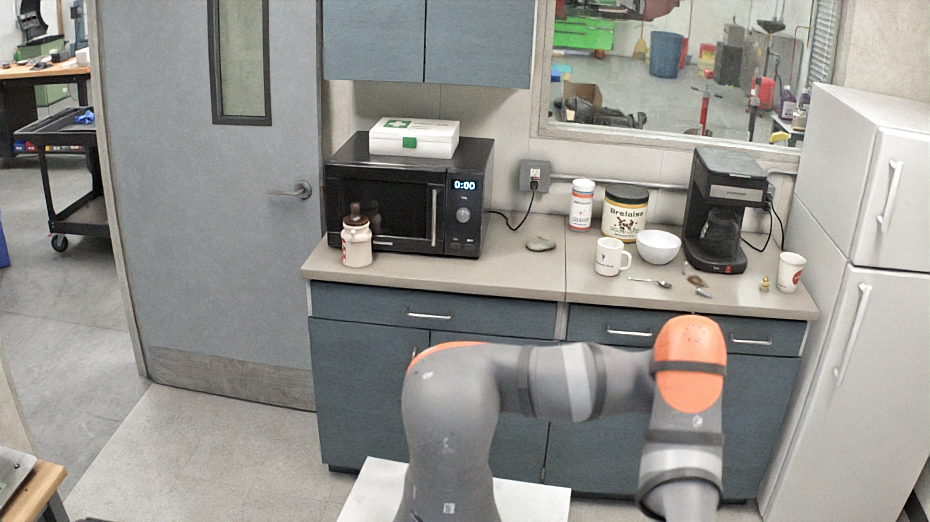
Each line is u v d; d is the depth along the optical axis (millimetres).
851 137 1945
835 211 2057
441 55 2122
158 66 2376
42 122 4106
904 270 1910
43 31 8388
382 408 2389
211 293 2766
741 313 2078
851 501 2284
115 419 2781
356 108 2544
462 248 2239
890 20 2185
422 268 2196
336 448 2493
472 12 2055
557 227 2533
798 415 2216
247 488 2509
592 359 1186
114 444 2634
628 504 2546
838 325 1986
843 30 2234
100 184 4613
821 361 2074
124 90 2433
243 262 2682
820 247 2169
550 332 2197
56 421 2711
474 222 2198
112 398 2909
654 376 1203
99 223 4203
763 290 2159
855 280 1916
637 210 2383
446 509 1256
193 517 2338
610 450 2376
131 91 2431
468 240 2225
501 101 2485
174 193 2593
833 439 2168
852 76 2297
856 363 2035
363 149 2298
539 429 2363
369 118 2556
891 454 2179
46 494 1417
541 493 1546
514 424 2363
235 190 2553
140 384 3026
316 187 2506
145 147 2525
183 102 2427
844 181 1994
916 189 1775
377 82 2495
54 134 3788
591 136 2507
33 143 3830
